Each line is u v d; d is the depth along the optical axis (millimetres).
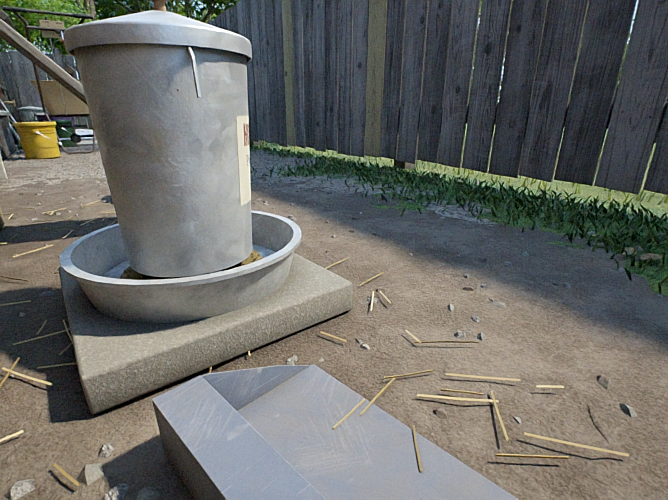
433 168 2266
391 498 293
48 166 2221
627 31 1104
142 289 418
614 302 607
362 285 675
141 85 397
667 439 353
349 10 2076
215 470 247
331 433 354
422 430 364
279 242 659
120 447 347
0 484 306
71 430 362
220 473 245
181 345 413
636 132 1140
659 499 295
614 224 1039
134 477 316
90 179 1765
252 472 246
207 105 432
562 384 428
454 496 294
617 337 514
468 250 843
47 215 1140
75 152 2904
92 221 1081
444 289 660
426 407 391
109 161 447
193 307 445
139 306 435
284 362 464
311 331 529
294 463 323
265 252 669
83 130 5032
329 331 530
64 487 307
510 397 405
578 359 471
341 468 319
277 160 2411
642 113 1118
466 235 952
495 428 367
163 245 473
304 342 503
